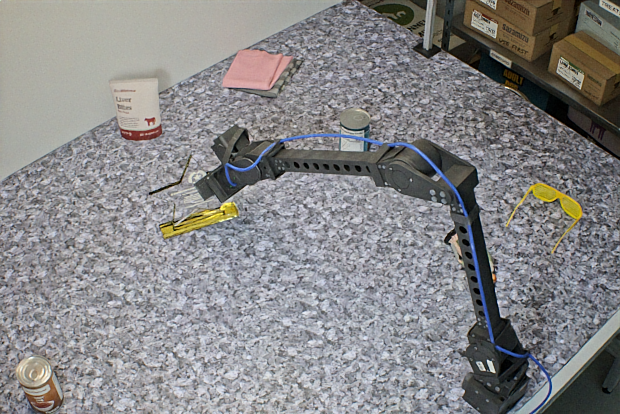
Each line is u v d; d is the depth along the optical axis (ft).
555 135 7.349
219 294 6.121
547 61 9.544
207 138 7.278
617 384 8.648
